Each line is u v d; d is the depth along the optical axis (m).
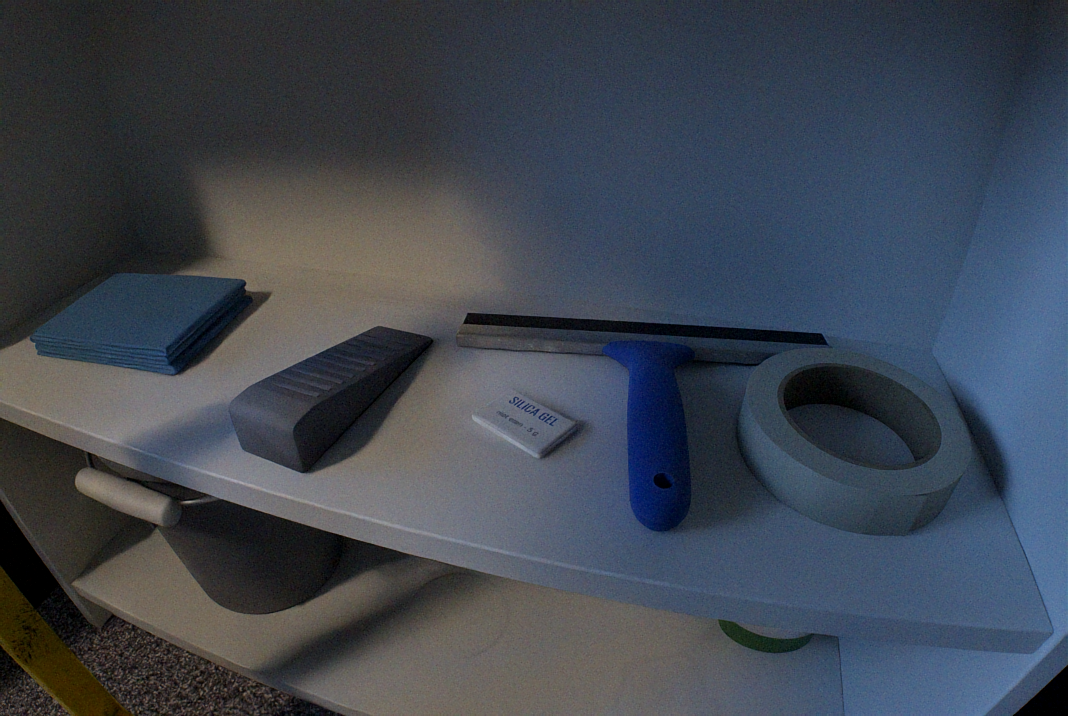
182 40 0.384
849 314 0.362
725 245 0.363
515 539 0.240
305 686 0.398
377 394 0.315
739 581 0.219
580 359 0.350
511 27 0.328
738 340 0.346
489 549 0.236
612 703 0.391
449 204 0.400
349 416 0.294
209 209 0.459
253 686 0.459
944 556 0.220
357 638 0.435
